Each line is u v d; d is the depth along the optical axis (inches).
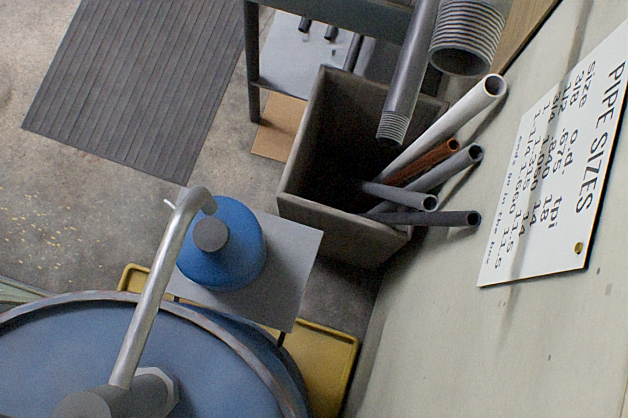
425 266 41.74
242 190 69.90
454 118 36.93
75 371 31.43
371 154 63.14
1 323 31.33
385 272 66.45
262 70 61.30
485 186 31.20
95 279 67.77
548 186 20.74
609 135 16.94
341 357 64.87
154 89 72.08
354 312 67.22
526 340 18.85
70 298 31.59
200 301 44.04
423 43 17.53
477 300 25.89
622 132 16.65
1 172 70.16
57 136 70.85
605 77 18.65
